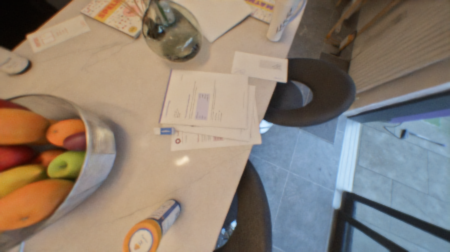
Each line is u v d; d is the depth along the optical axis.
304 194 1.106
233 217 0.479
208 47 0.378
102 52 0.358
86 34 0.373
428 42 0.789
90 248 0.236
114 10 0.388
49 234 0.239
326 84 0.514
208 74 0.343
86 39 0.368
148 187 0.268
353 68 1.351
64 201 0.182
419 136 1.287
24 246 0.233
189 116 0.307
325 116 0.434
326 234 1.030
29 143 0.229
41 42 0.358
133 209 0.256
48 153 0.234
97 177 0.230
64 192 0.191
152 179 0.272
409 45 0.901
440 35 0.745
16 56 0.313
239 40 0.390
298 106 0.667
